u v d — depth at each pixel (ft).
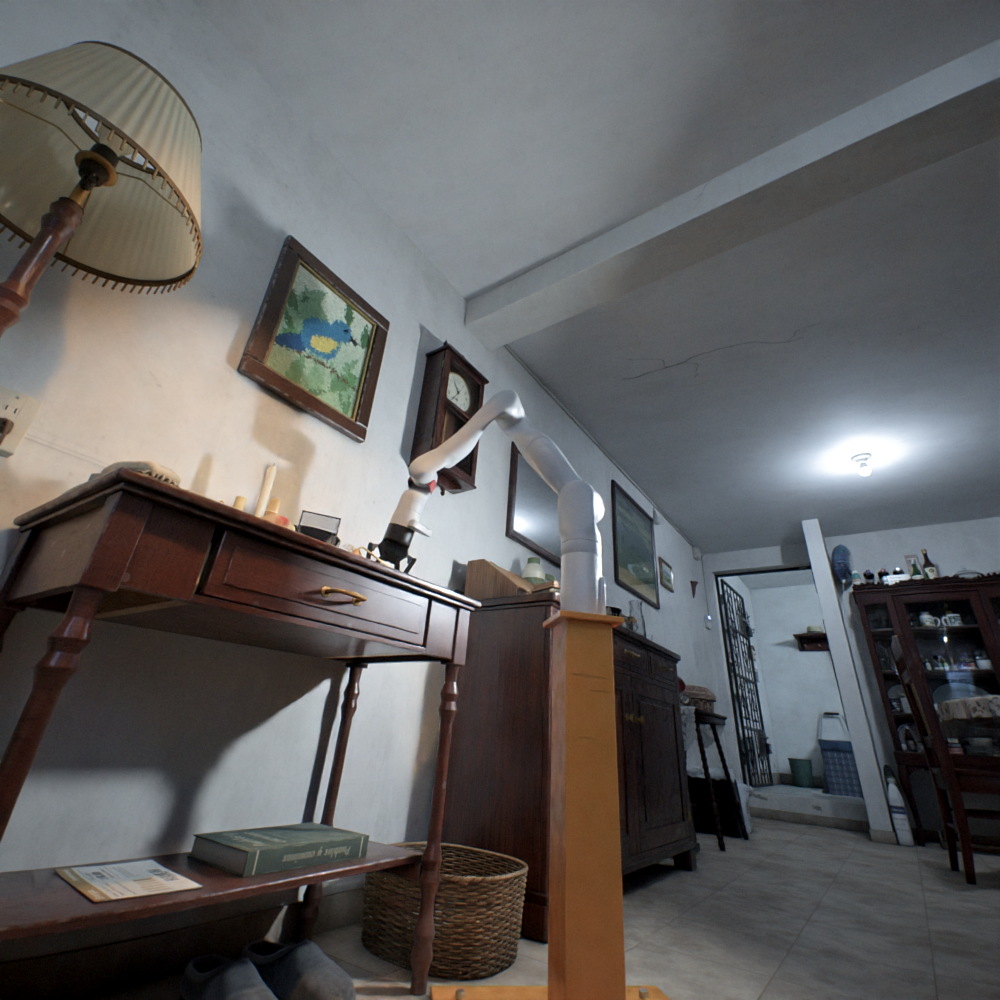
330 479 5.034
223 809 3.689
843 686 12.551
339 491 5.096
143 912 2.277
